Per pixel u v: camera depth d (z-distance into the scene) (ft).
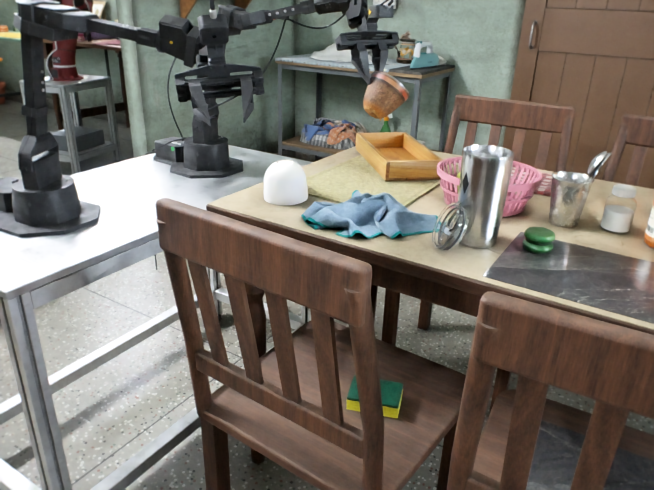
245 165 5.429
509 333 1.959
